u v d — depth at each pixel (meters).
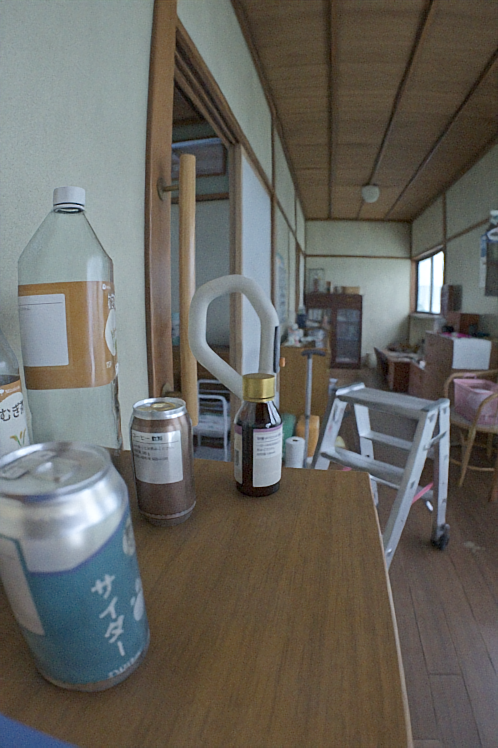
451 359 2.645
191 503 0.334
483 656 0.921
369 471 1.271
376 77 1.875
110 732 0.135
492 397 1.901
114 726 0.139
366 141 2.880
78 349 0.349
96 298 0.350
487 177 2.703
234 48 1.373
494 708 0.733
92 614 0.142
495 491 1.856
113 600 0.151
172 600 0.235
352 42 1.561
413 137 2.680
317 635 0.203
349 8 1.296
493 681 0.822
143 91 0.698
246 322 1.915
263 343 0.632
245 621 0.217
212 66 1.117
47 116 0.445
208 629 0.210
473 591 1.227
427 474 2.299
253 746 0.133
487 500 1.899
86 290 0.342
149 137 0.739
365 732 0.136
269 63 1.818
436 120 2.317
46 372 0.346
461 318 2.980
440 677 0.880
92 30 0.492
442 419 1.263
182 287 0.831
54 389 0.351
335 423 1.481
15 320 0.448
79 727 0.135
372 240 6.021
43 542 0.128
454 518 1.763
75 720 0.138
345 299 5.925
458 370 2.647
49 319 0.337
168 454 0.308
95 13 0.486
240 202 1.688
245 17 1.407
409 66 1.701
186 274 0.823
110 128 0.605
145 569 0.267
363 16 1.340
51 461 0.165
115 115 0.613
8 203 0.409
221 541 0.308
